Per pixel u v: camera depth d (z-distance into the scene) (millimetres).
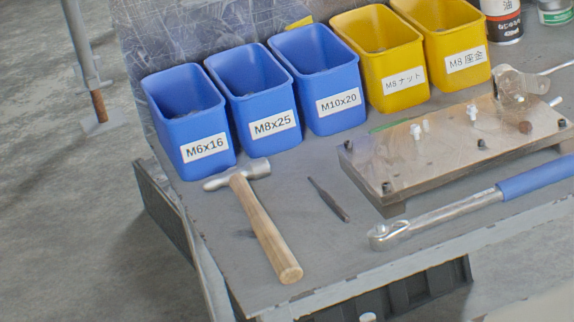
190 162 2109
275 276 1832
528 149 1966
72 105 4620
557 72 2245
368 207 1957
